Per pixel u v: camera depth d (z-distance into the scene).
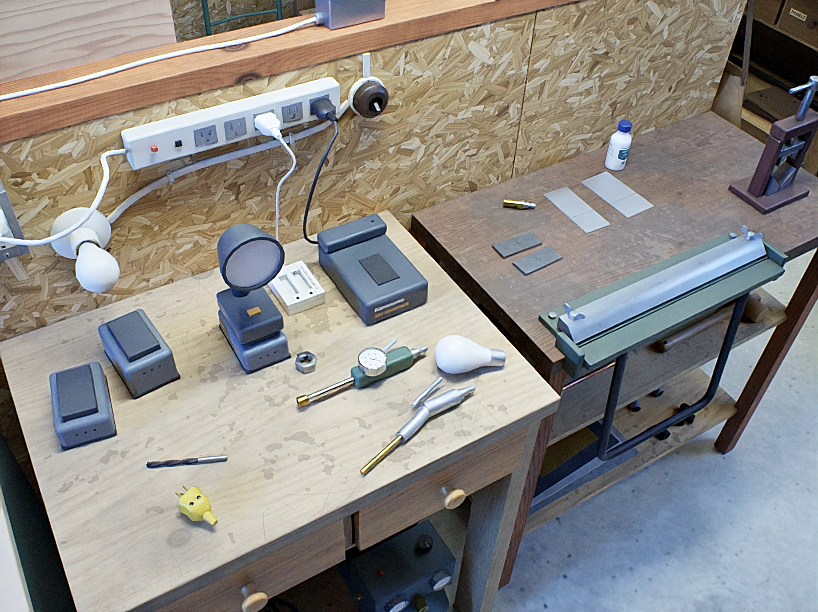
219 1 3.429
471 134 1.482
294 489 1.042
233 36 1.181
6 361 1.186
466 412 1.144
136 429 1.104
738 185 1.604
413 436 1.110
